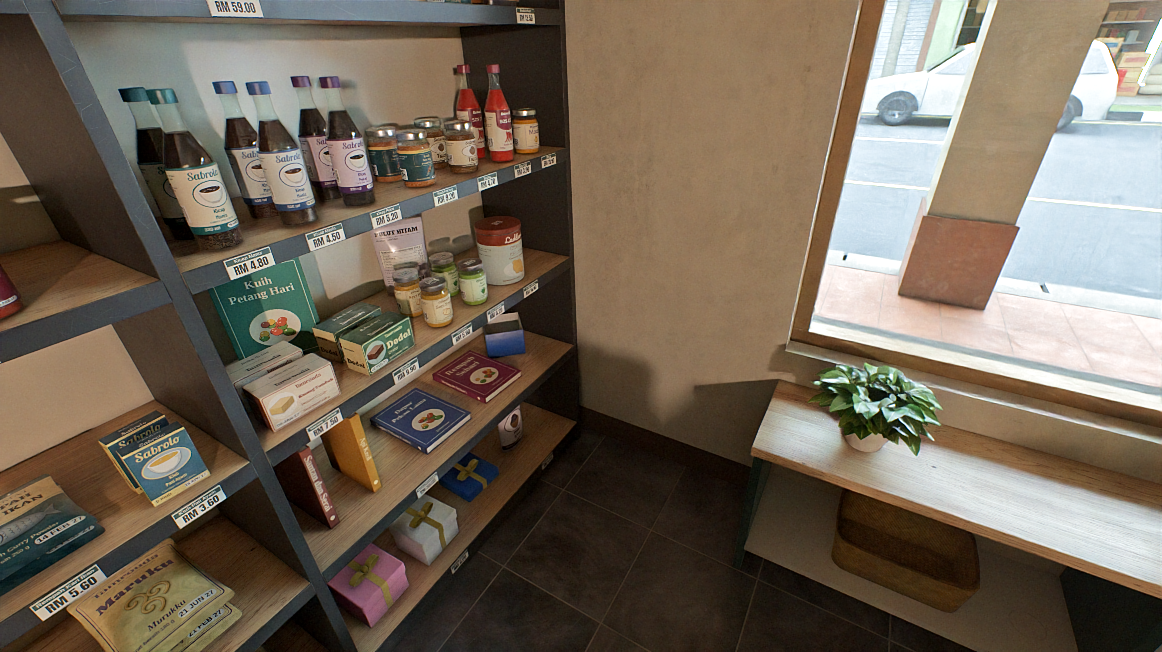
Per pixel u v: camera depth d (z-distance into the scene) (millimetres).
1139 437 1105
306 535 1101
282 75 1059
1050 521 1037
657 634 1335
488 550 1571
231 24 960
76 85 557
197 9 631
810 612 1376
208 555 1063
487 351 1685
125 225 644
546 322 1788
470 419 1428
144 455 726
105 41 816
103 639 831
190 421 925
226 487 806
